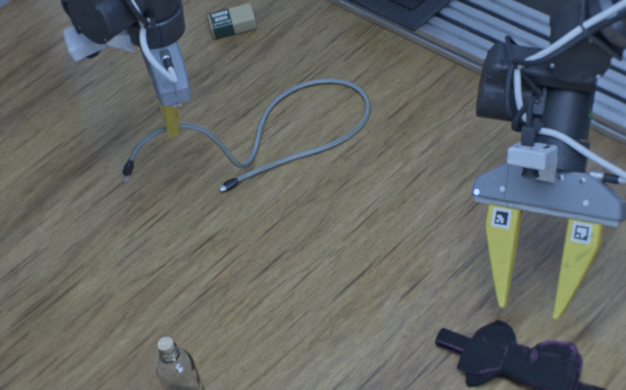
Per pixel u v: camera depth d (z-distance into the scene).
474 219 1.397
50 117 1.640
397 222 1.413
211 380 1.309
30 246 1.487
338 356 1.302
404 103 1.543
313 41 1.653
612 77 1.468
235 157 1.529
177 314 1.377
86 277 1.438
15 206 1.537
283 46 1.656
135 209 1.498
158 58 1.274
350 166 1.485
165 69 1.272
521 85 1.199
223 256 1.424
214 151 1.543
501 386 1.244
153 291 1.406
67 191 1.540
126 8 1.208
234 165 1.520
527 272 1.334
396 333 1.309
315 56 1.631
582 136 1.210
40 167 1.578
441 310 1.319
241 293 1.382
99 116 1.624
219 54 1.668
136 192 1.518
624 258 1.324
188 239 1.451
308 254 1.404
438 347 1.287
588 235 1.206
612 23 1.100
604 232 1.353
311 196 1.463
